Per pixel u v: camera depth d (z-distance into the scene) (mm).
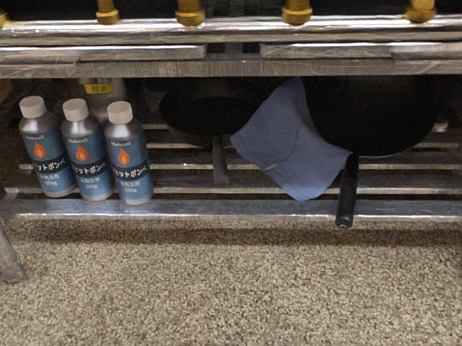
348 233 1020
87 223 1069
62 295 918
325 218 855
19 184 949
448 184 907
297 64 606
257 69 612
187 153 1012
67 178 899
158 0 779
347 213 793
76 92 1040
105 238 1031
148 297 908
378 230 1024
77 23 530
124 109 780
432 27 511
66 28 530
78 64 618
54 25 531
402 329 837
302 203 879
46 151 841
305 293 903
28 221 1080
